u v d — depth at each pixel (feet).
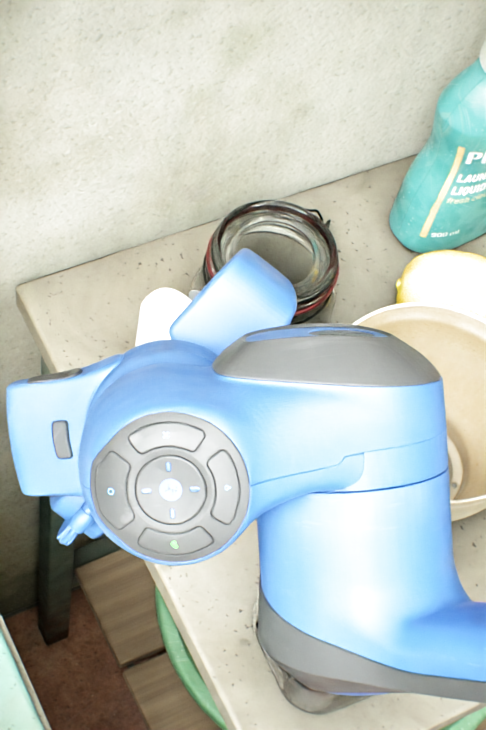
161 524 2.003
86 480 2.046
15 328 3.876
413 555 2.144
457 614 2.093
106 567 5.129
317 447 2.057
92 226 3.626
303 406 2.069
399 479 2.116
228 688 3.127
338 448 2.072
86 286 3.631
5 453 4.498
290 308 2.649
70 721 5.550
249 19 3.209
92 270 3.658
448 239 3.753
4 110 3.079
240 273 2.629
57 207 3.482
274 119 3.600
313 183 3.964
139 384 2.114
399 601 2.137
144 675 4.939
